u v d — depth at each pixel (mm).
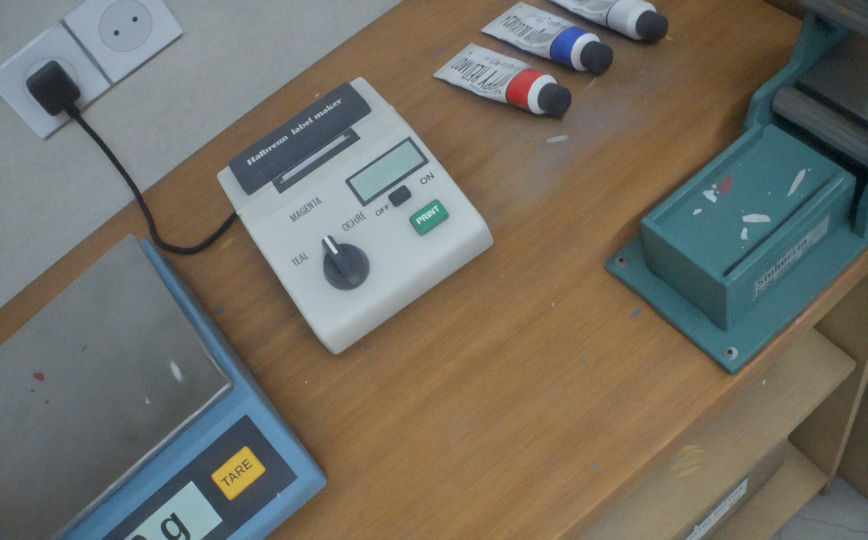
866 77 509
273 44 797
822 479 1176
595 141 634
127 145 769
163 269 629
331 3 806
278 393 595
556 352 541
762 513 1180
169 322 574
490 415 531
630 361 520
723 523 1172
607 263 559
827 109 503
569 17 728
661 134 617
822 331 909
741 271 460
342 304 573
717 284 464
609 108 649
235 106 815
